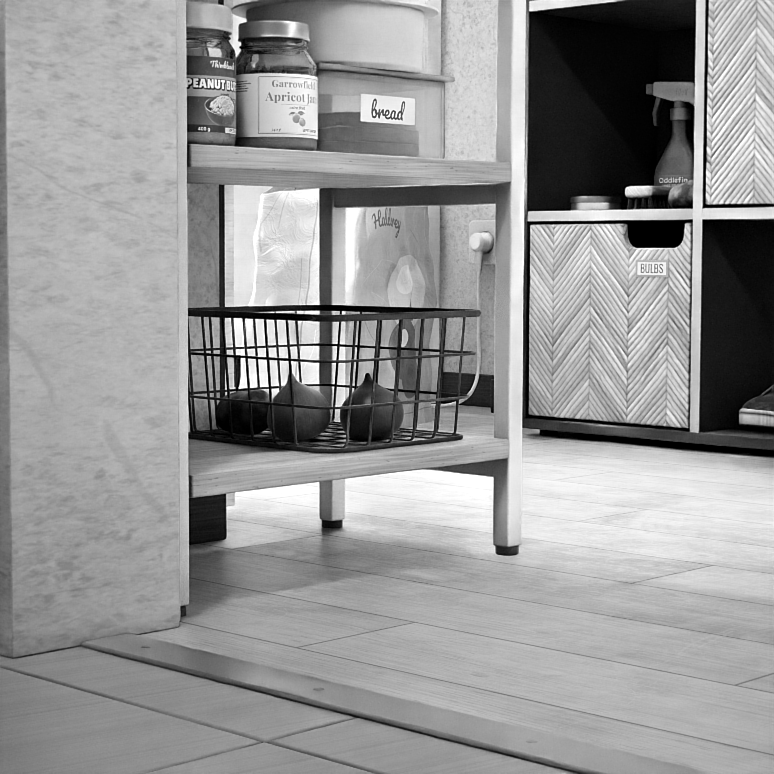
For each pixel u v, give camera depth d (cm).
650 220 262.0
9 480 124.4
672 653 127.8
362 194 179.3
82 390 128.3
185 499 139.6
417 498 207.5
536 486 218.5
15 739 104.8
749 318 264.2
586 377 269.8
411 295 289.5
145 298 132.0
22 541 125.3
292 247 282.4
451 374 334.4
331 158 148.7
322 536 179.7
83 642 129.1
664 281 259.2
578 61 283.0
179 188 137.6
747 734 106.4
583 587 152.8
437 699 114.5
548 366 274.7
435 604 145.3
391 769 99.0
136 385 131.8
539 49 275.9
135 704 113.3
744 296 262.9
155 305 132.7
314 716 110.2
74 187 126.9
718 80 251.1
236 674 119.3
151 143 131.6
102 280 129.1
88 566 129.5
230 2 194.1
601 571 160.5
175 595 135.5
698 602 146.4
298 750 103.0
